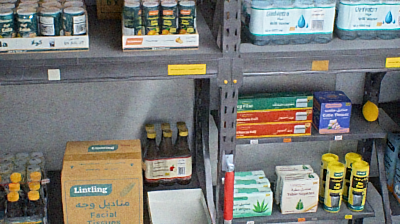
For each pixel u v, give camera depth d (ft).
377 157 8.963
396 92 9.343
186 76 6.729
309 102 8.190
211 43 6.950
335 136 8.355
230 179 7.055
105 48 6.763
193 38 6.710
